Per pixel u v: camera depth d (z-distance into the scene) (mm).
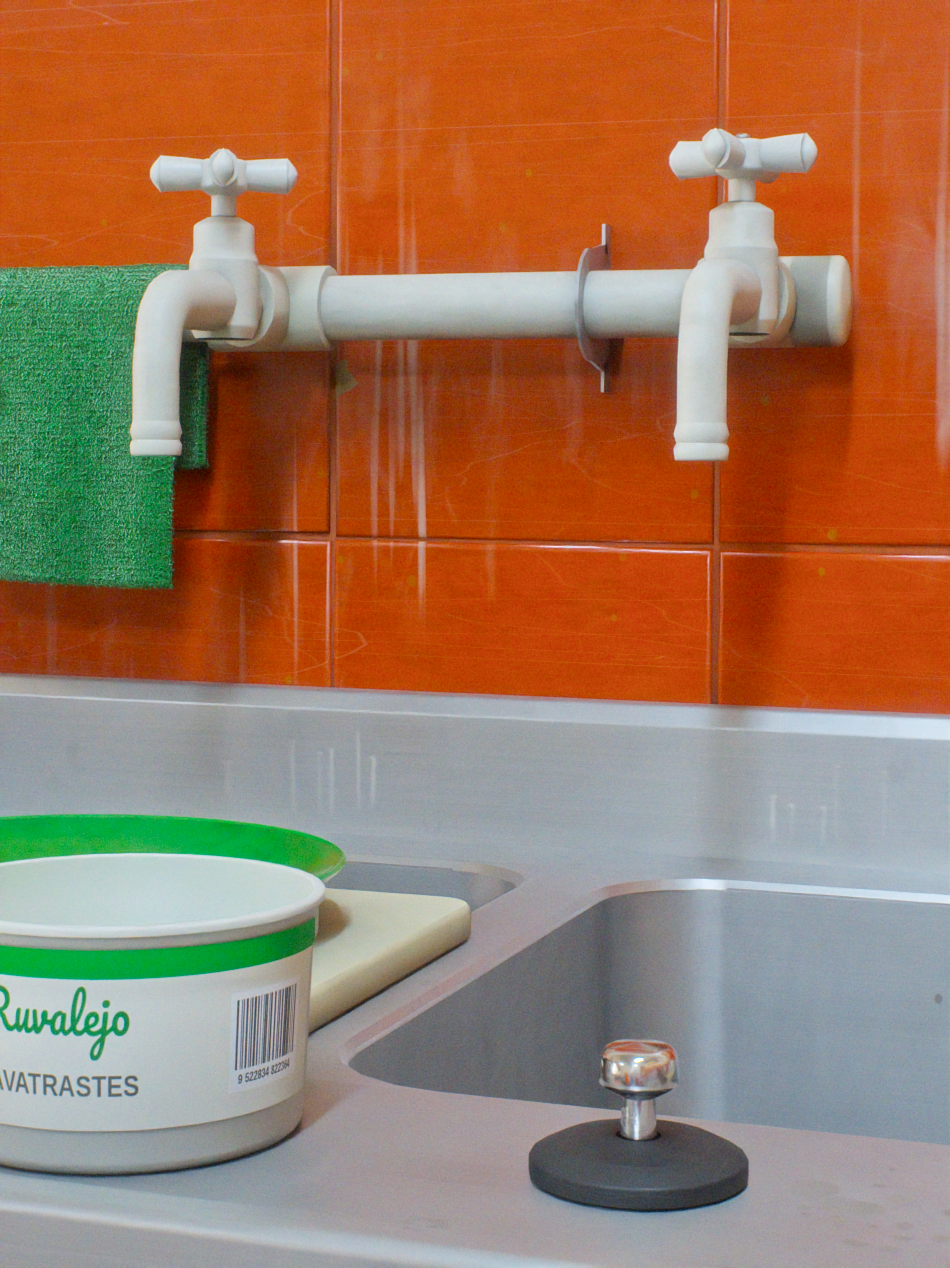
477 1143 632
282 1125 628
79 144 1220
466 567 1157
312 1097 676
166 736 1194
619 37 1121
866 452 1089
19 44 1229
